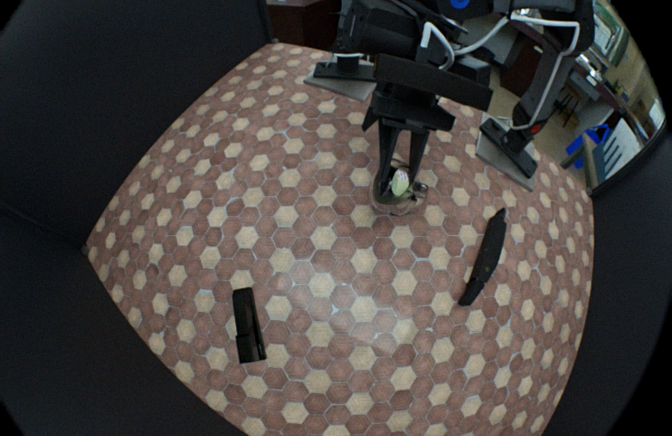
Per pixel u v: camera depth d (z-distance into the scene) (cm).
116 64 32.4
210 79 59.6
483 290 35.0
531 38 113.1
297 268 39.5
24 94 15.3
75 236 40.7
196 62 51.6
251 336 31.7
